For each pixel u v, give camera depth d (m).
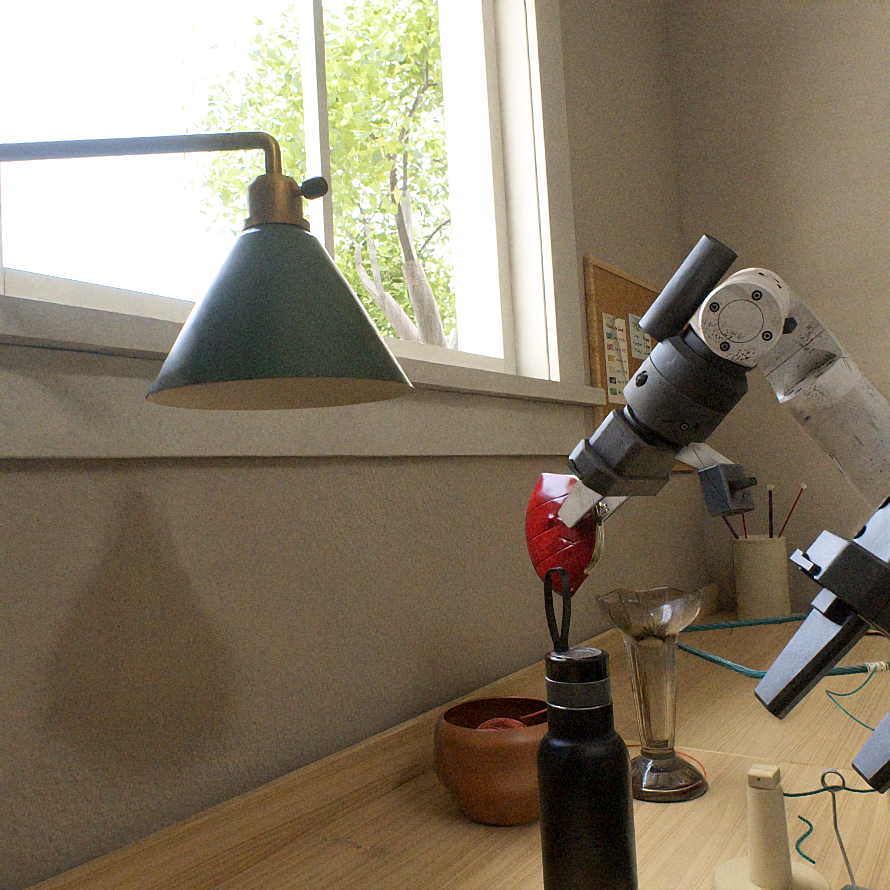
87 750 0.708
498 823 0.858
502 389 1.249
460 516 1.217
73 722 0.699
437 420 1.155
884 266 1.921
